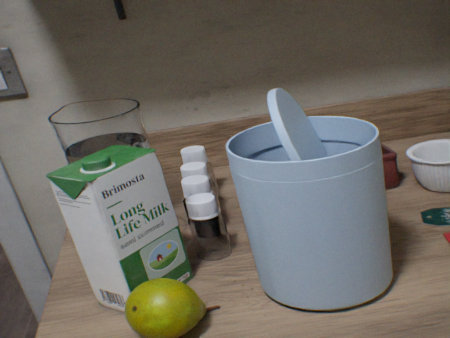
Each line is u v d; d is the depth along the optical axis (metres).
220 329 0.640
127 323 0.672
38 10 0.935
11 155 1.037
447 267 0.688
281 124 0.556
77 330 0.673
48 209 1.089
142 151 0.661
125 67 0.986
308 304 0.635
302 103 1.038
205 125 1.029
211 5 0.953
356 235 0.597
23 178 1.058
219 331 0.637
